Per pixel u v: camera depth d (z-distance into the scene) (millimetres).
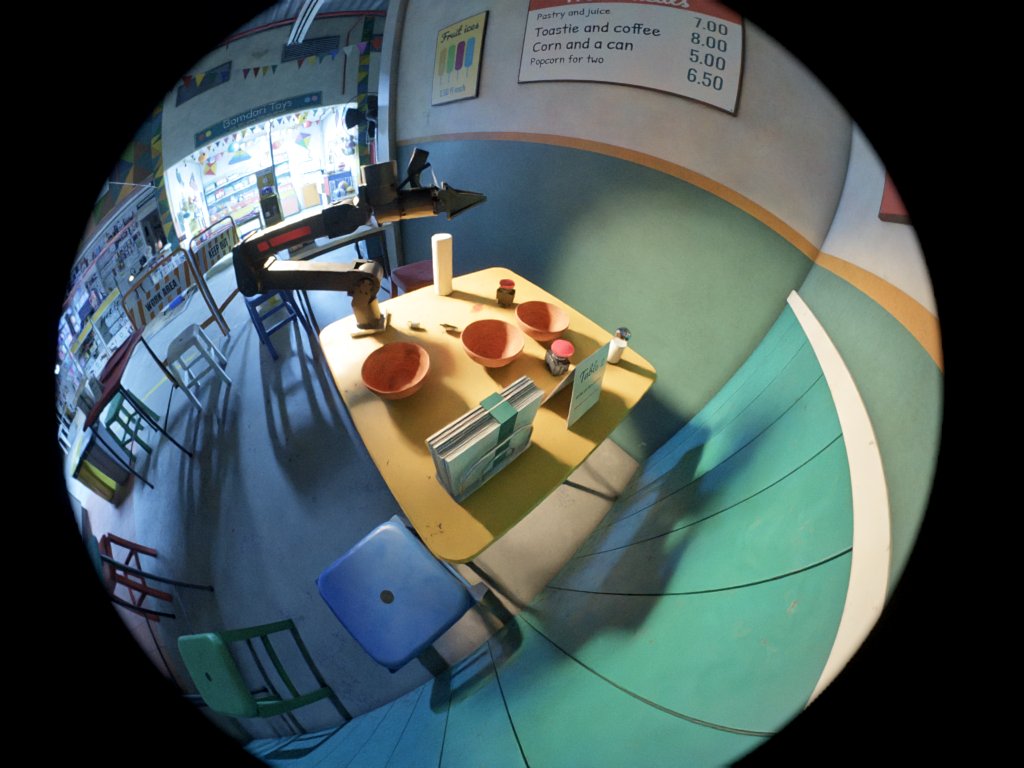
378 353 434
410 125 1044
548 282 1071
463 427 263
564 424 430
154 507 494
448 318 590
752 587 125
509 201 968
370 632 349
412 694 429
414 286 1194
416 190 356
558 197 806
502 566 842
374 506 931
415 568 465
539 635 437
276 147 3124
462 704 275
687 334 728
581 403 416
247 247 296
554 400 462
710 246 531
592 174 664
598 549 696
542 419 433
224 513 711
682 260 622
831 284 203
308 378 1308
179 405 978
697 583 212
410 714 287
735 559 183
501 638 576
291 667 382
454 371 483
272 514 798
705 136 339
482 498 338
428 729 199
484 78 607
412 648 342
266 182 2455
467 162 980
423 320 577
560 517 986
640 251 711
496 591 776
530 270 1107
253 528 727
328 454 1041
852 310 132
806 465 156
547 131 654
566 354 451
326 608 617
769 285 440
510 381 481
